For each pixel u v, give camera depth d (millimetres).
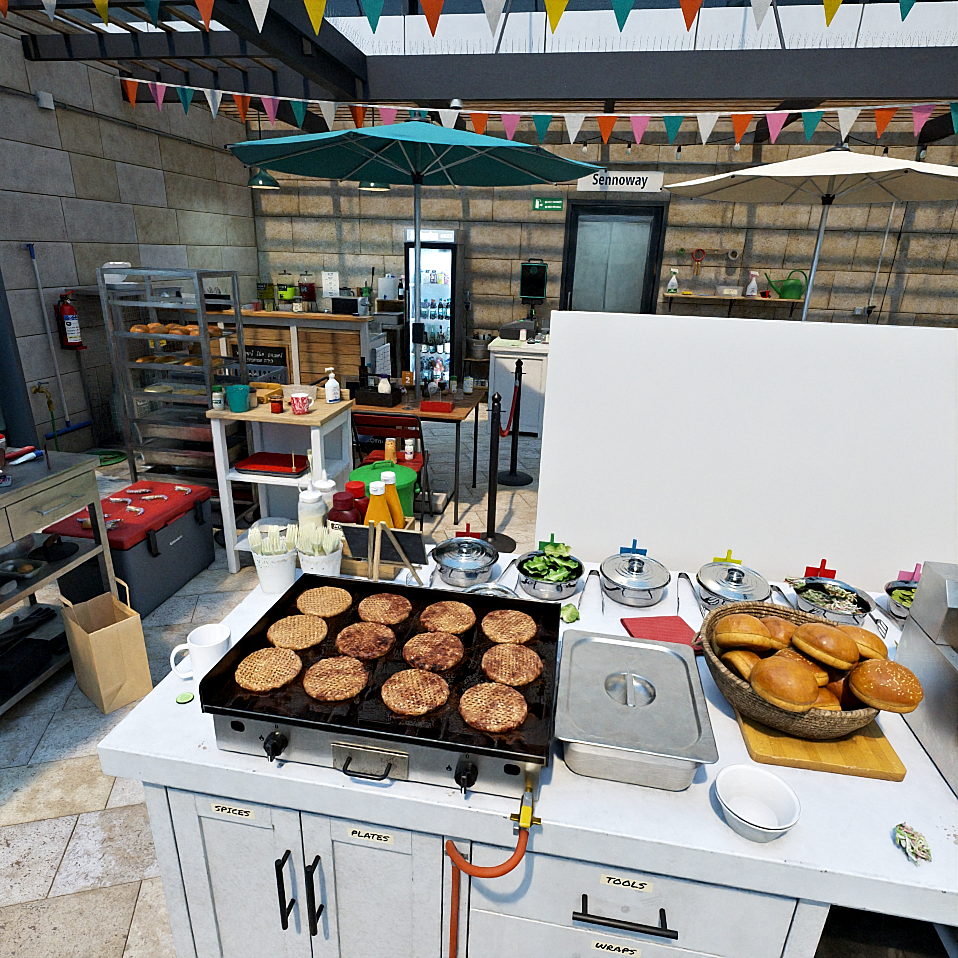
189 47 4192
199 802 1150
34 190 4571
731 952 1048
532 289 6822
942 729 1115
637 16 6238
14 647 2383
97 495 2570
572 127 4817
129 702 2412
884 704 1062
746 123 4642
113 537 2774
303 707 1068
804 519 1746
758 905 1004
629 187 6758
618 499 1810
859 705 1151
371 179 4545
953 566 1192
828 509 1726
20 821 1912
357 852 1134
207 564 3434
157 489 3321
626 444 1752
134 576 2851
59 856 1808
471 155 3645
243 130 7177
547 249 7114
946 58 4298
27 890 1711
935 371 1568
